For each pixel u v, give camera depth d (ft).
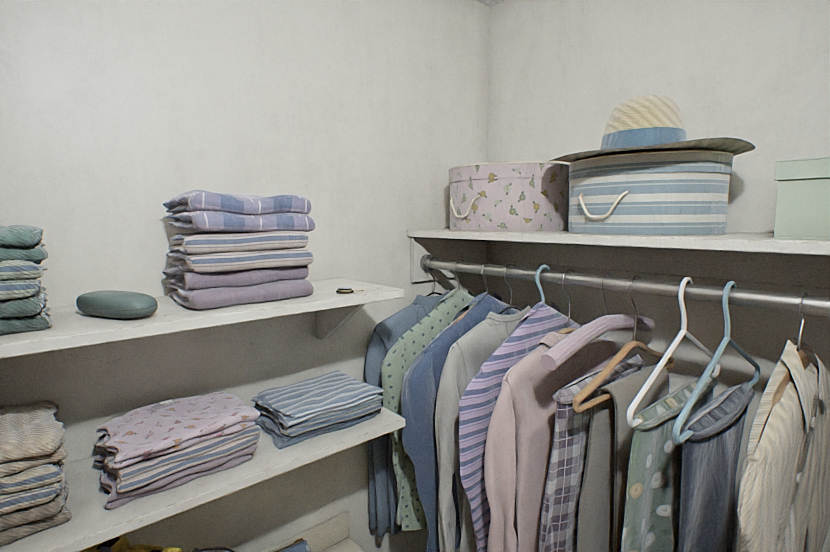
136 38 2.857
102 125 2.783
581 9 4.078
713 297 2.561
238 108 3.288
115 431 2.549
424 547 4.923
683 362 3.656
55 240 2.685
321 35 3.652
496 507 2.933
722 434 2.451
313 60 3.626
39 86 2.581
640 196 2.777
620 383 2.883
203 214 2.448
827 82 2.873
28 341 1.959
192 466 2.577
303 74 3.583
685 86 3.489
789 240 2.180
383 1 3.998
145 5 2.872
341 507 4.174
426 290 4.620
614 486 2.850
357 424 3.304
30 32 2.537
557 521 2.921
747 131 3.212
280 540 3.803
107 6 2.749
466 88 4.738
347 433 3.167
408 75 4.242
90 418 2.872
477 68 4.817
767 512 1.896
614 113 3.038
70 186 2.709
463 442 3.053
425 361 3.429
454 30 4.562
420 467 3.581
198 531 3.363
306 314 3.778
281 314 2.692
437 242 4.576
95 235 2.808
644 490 2.505
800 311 2.251
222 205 2.548
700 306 3.529
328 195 3.815
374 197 4.115
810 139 2.957
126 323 2.264
